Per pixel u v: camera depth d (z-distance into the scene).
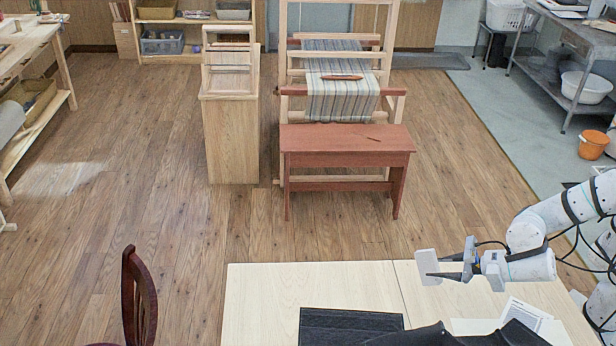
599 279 2.637
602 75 4.249
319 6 5.013
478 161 3.589
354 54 3.117
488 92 4.596
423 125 4.012
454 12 5.067
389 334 1.459
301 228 2.909
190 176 3.306
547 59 4.652
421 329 1.441
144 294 1.440
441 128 3.982
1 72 2.751
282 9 2.966
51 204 3.006
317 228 2.914
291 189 2.971
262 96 4.349
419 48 5.277
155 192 3.146
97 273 2.553
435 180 3.368
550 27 5.054
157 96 4.281
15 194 3.074
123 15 4.657
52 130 3.743
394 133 2.830
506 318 1.530
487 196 3.236
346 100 2.917
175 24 4.939
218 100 2.875
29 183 3.175
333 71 3.137
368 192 3.227
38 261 2.605
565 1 4.232
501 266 1.391
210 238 2.809
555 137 3.930
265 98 4.318
